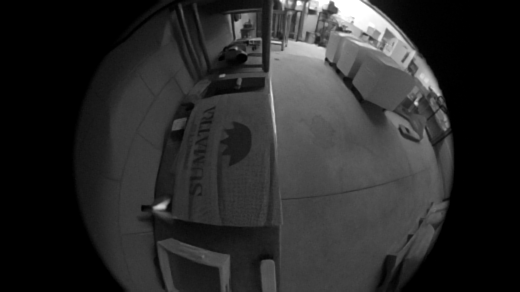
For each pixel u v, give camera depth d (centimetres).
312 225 53.5
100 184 10.0
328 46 109.4
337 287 33.8
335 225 52.6
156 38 16.6
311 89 94.9
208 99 42.9
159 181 37.6
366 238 46.6
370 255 40.3
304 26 162.8
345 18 90.3
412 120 93.7
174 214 26.3
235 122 38.1
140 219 25.5
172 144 44.3
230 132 36.5
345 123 80.2
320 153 69.2
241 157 33.3
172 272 20.0
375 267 33.9
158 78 31.8
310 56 139.6
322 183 62.2
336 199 58.4
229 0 24.1
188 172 31.1
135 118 25.5
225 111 40.1
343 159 68.0
